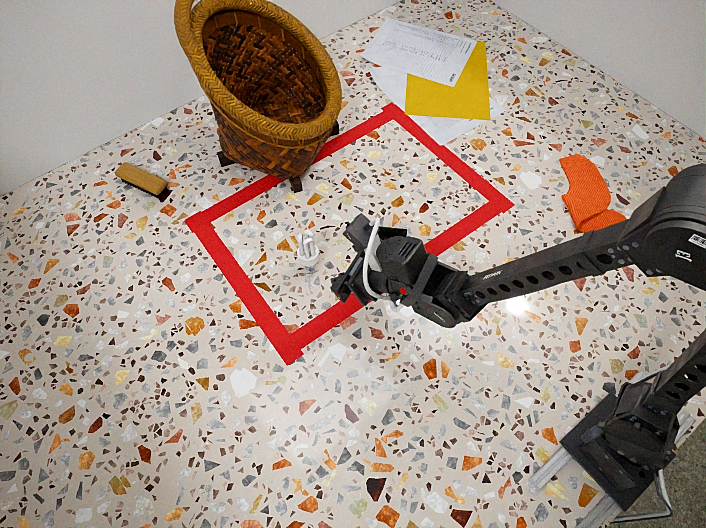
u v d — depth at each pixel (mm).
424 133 1218
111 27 1029
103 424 868
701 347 503
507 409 875
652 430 648
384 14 1471
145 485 816
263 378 909
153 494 809
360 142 1205
